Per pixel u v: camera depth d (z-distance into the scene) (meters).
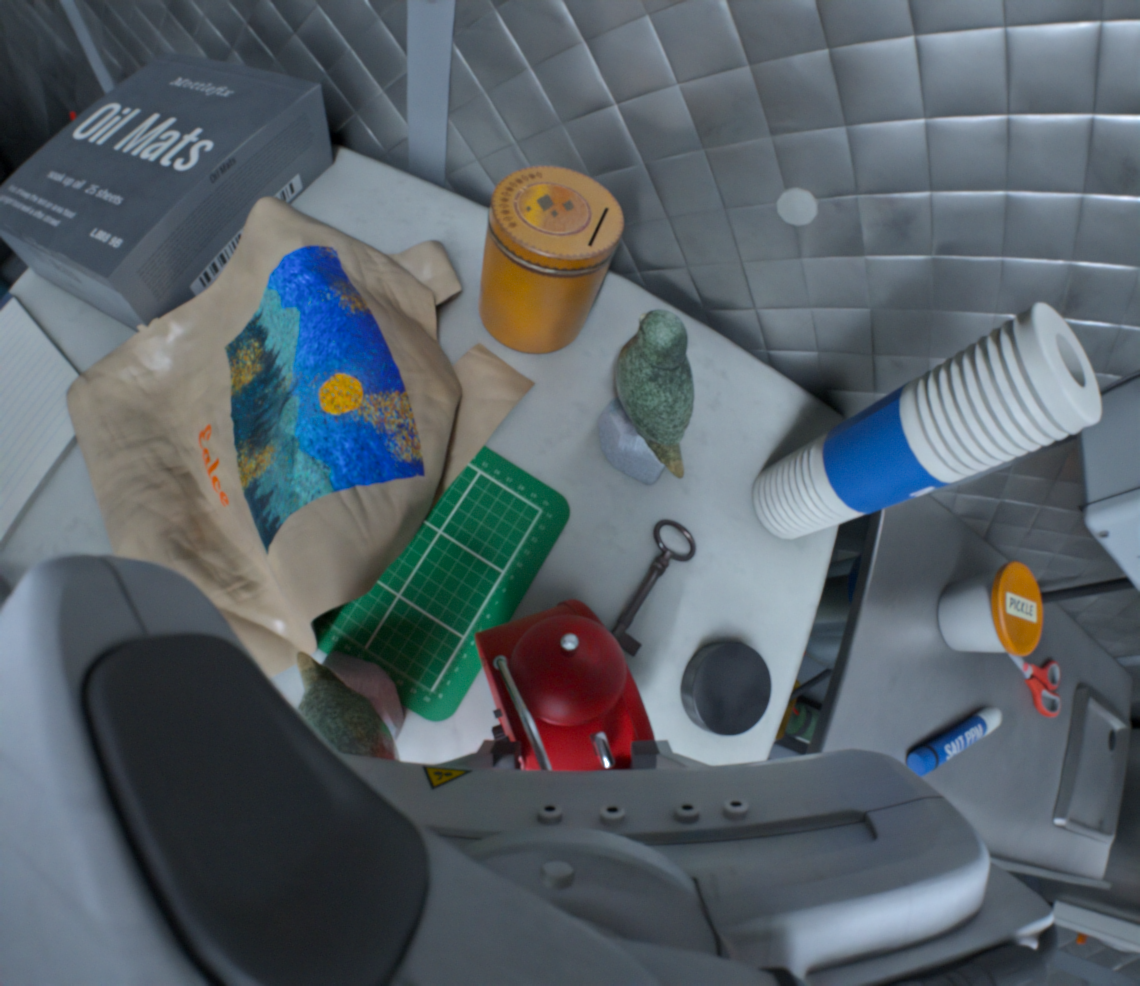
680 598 0.346
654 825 0.098
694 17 0.218
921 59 0.177
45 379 0.269
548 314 0.327
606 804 0.110
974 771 0.393
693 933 0.068
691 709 0.309
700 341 0.419
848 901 0.062
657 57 0.251
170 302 0.293
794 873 0.073
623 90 0.282
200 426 0.288
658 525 0.350
